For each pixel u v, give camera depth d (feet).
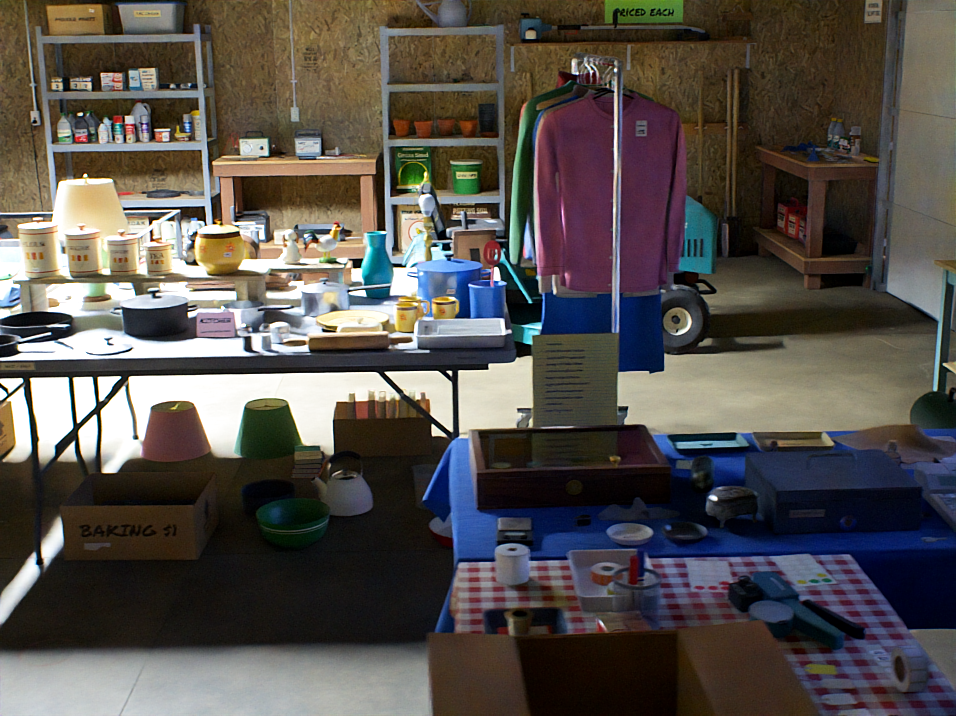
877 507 8.366
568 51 31.961
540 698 5.672
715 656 5.376
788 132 32.579
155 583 13.597
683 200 13.649
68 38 30.088
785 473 8.626
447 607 8.053
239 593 13.324
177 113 32.142
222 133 32.289
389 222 31.330
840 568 7.848
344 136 32.371
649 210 13.622
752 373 21.597
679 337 22.806
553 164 13.568
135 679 11.565
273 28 31.673
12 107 32.020
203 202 31.119
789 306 26.792
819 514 8.358
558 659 5.629
